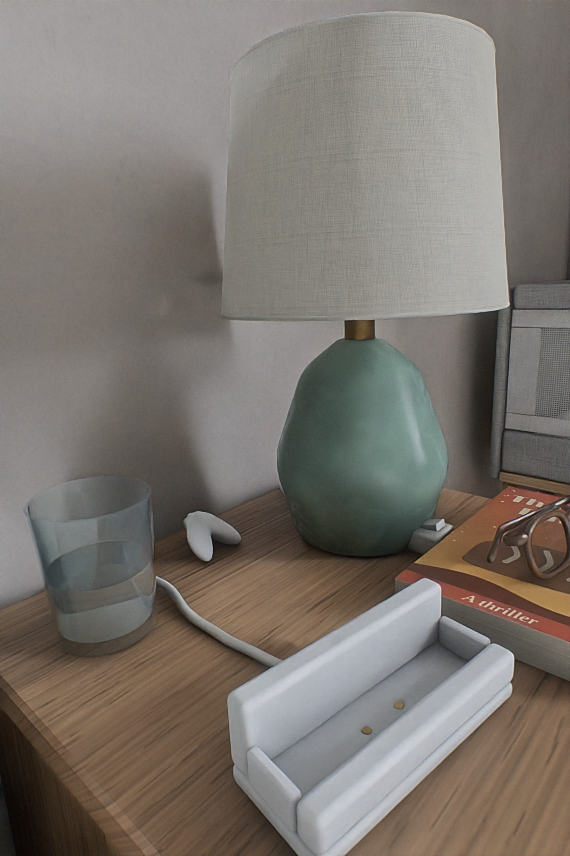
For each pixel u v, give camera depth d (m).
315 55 0.329
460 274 0.352
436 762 0.252
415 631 0.307
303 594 0.403
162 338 0.533
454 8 0.837
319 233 0.343
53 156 0.435
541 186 1.201
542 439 0.967
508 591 0.352
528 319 0.944
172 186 0.518
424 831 0.229
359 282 0.341
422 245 0.340
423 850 0.221
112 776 0.261
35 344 0.445
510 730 0.277
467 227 0.351
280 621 0.372
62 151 0.439
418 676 0.299
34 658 0.346
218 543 0.488
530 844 0.222
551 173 1.234
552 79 1.158
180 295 0.542
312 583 0.417
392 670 0.298
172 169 0.515
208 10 0.520
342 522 0.433
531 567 0.353
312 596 0.400
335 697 0.270
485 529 0.438
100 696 0.312
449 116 0.335
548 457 0.966
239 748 0.239
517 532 0.370
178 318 0.544
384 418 0.417
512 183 1.087
